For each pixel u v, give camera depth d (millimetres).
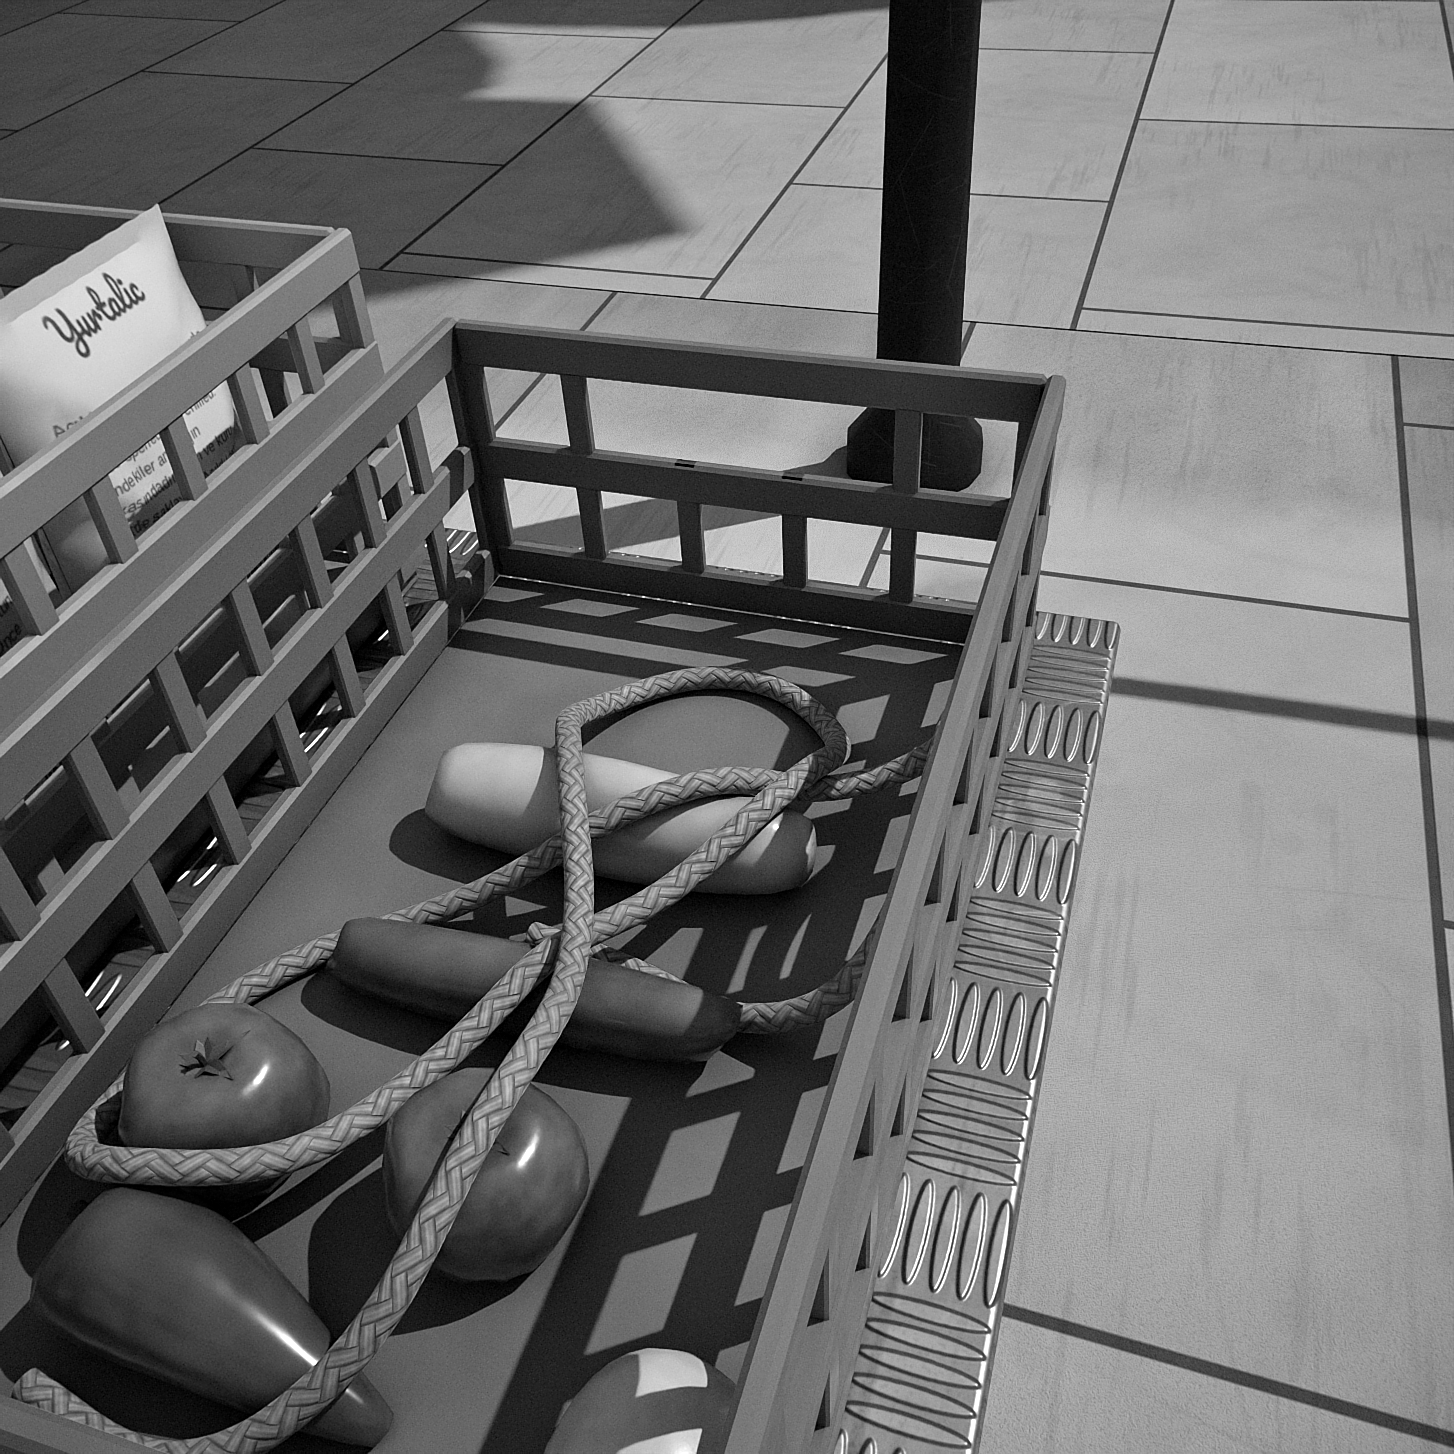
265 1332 411
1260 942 793
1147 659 993
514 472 710
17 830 516
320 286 639
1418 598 1030
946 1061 520
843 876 577
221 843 564
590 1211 468
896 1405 426
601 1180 476
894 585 682
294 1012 539
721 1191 471
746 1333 434
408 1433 417
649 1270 451
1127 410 1267
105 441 526
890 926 363
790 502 668
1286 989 768
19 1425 279
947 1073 515
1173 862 843
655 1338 434
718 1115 493
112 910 574
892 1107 404
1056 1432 598
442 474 682
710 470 672
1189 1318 633
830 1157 313
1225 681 970
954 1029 530
